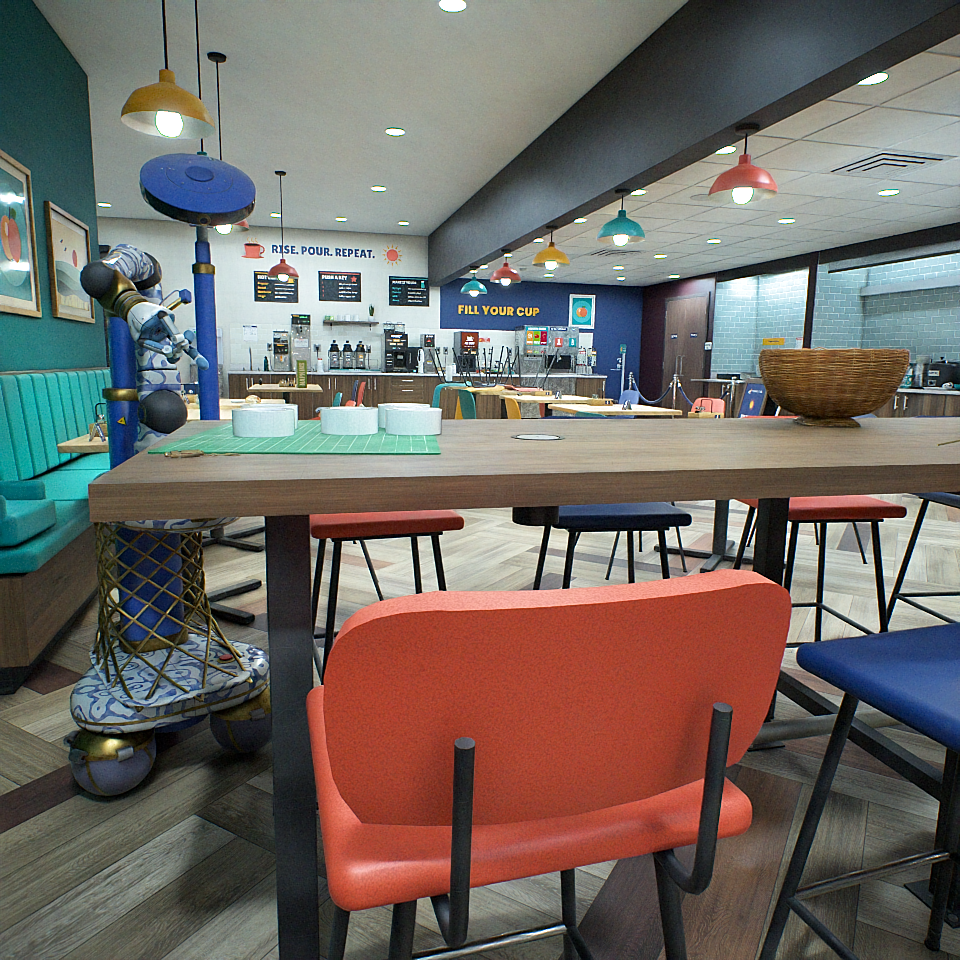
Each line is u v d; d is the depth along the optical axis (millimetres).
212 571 3658
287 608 1009
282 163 7485
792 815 1748
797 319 9961
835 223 6882
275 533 989
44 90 4285
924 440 1510
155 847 1597
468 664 542
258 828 1667
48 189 4311
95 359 5242
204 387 1935
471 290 9106
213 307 1920
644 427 1710
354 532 1857
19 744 2008
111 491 845
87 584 2953
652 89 4414
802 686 1902
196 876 1510
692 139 3992
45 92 4301
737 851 1615
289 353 11442
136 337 1387
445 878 611
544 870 639
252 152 7102
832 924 1408
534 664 552
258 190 8710
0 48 3639
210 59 4835
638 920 1410
